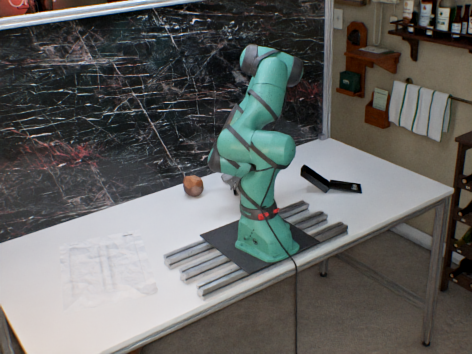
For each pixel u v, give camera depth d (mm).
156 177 2412
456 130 3054
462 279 2936
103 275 1902
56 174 2150
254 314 2950
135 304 1760
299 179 2496
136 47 2173
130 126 2265
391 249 3443
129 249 2039
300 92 2730
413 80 3189
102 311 1735
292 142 1795
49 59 1999
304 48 2657
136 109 2256
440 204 2364
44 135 2075
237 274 1812
